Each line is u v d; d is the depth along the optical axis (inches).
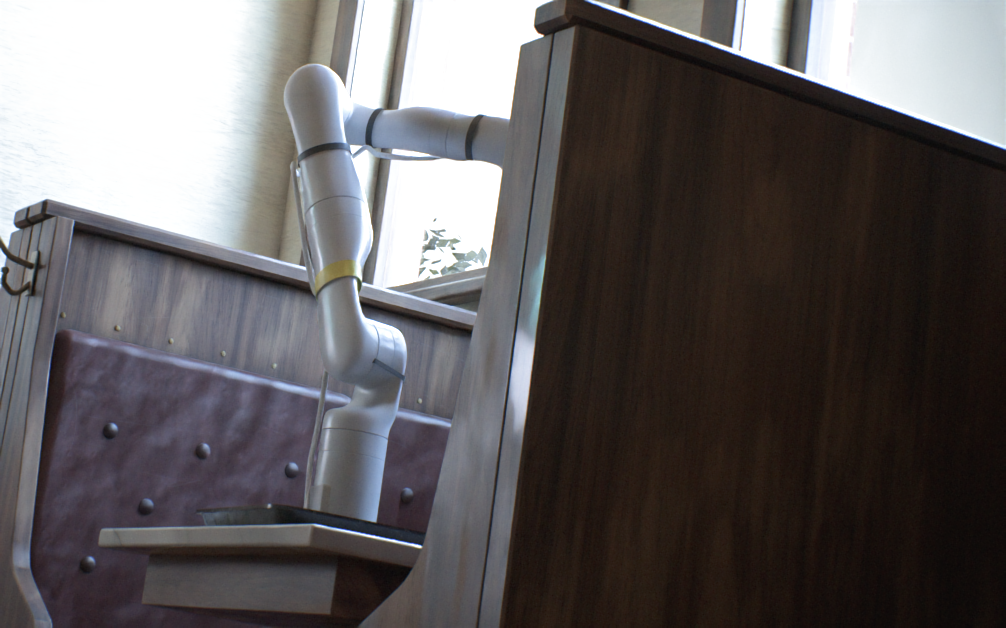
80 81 197.61
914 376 86.56
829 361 84.52
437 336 141.57
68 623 124.25
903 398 86.13
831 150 86.00
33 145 194.56
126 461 127.29
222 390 130.91
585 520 77.99
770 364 83.07
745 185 83.63
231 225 203.16
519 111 82.92
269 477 131.68
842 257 85.54
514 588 76.16
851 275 85.65
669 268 81.32
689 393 81.01
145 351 128.98
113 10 200.15
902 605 84.70
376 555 92.88
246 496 130.76
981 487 87.53
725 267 82.62
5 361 129.15
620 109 81.18
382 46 201.71
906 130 88.10
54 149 195.49
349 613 93.66
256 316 135.34
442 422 138.28
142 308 131.65
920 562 85.43
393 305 139.16
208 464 129.82
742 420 82.06
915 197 87.86
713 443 81.25
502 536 76.96
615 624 78.03
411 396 140.02
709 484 80.90
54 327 126.04
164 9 202.72
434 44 204.55
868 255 86.22
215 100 204.06
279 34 208.36
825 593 82.91
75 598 124.65
